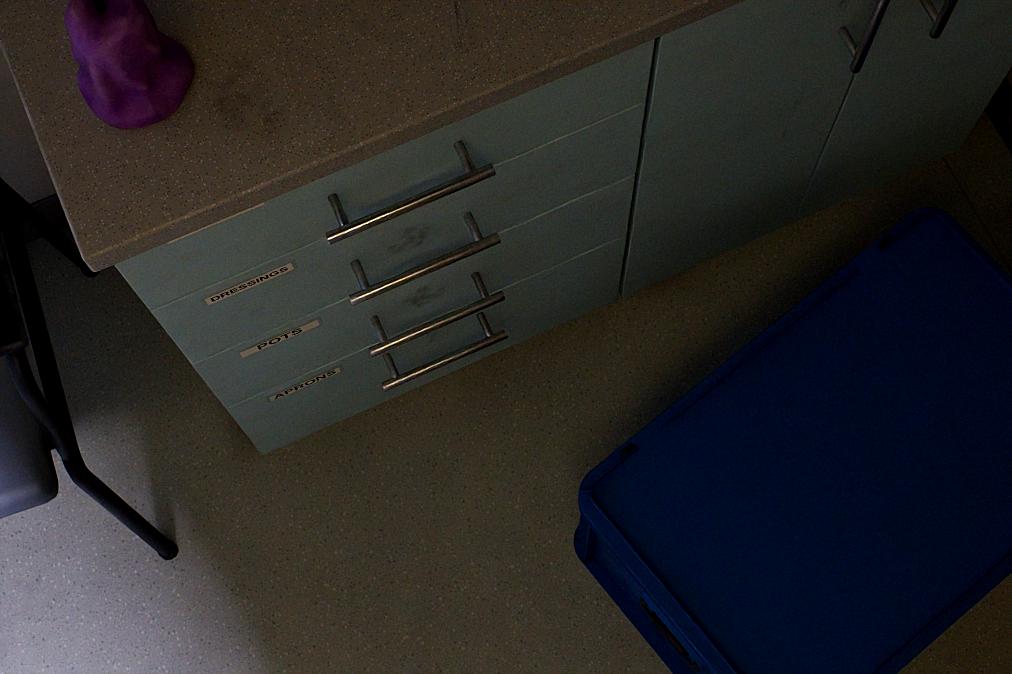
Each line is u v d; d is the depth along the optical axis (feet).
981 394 5.787
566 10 4.194
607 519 5.635
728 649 5.509
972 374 5.813
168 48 4.090
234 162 4.073
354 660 6.558
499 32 4.178
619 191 5.459
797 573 5.590
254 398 5.787
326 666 6.553
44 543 6.755
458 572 6.667
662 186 5.606
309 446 6.864
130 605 6.658
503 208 5.126
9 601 6.677
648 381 6.921
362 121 4.103
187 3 4.231
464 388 6.932
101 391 6.972
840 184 6.550
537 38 4.169
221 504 6.790
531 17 4.190
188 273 4.516
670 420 5.744
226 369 5.377
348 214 4.626
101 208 4.041
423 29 4.187
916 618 5.528
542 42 4.165
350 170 4.356
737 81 5.001
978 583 5.522
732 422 5.776
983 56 5.837
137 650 6.596
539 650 6.552
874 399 5.791
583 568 6.659
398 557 6.694
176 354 7.019
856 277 5.949
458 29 4.183
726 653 5.505
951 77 5.899
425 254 5.200
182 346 5.009
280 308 5.077
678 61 4.653
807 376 5.827
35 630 6.634
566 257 5.865
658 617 6.087
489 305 5.537
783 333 5.884
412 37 4.180
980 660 6.493
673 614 5.554
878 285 5.936
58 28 4.216
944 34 5.437
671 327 7.000
